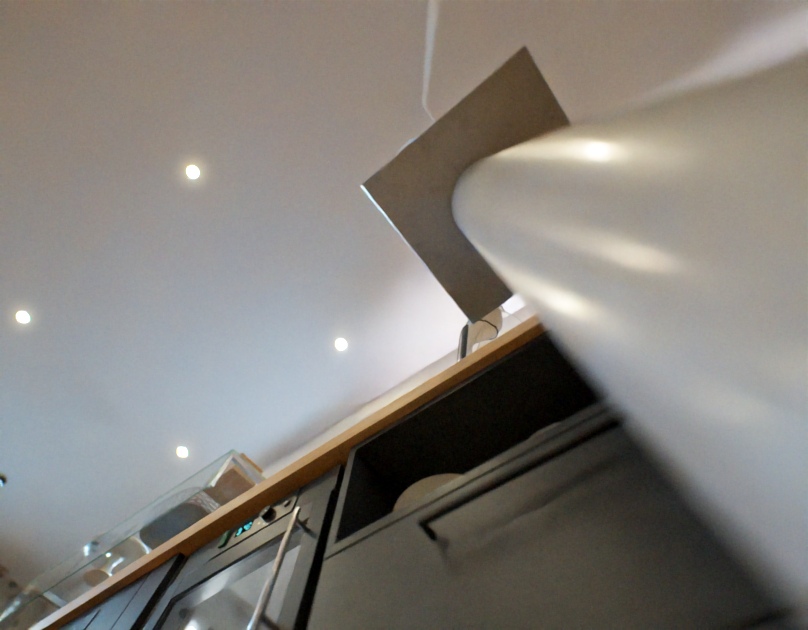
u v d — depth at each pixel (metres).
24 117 2.155
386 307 2.506
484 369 0.771
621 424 0.429
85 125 2.161
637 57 2.008
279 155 2.195
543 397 0.778
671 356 0.092
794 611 0.271
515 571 0.399
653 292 0.100
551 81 2.048
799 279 0.065
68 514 3.156
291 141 2.168
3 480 3.020
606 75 2.036
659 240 0.101
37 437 2.898
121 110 2.131
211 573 0.798
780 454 0.067
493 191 0.327
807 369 0.062
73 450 2.938
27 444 2.921
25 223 2.354
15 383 2.740
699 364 0.084
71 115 2.145
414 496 0.640
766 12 1.944
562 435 0.507
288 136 2.160
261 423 2.836
